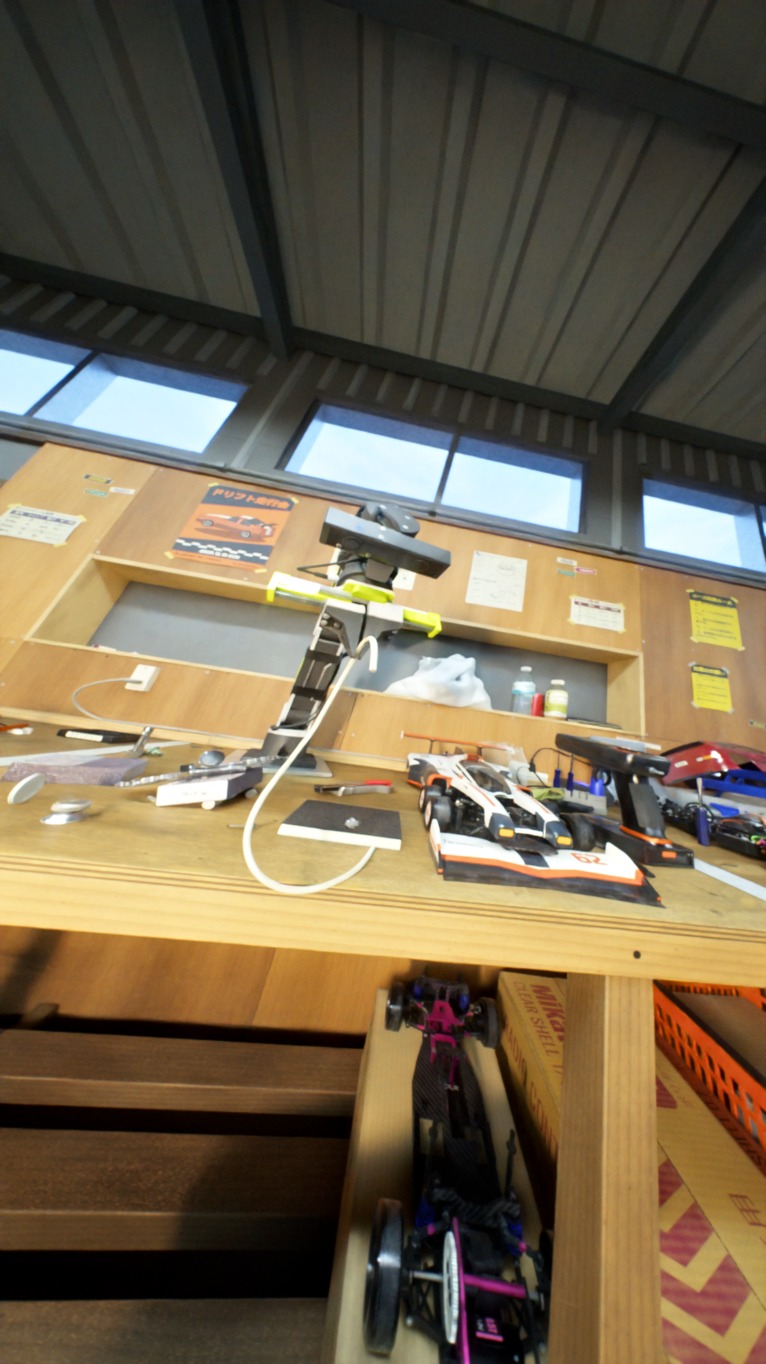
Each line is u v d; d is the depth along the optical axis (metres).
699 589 1.165
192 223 1.251
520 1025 0.501
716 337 1.363
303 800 0.396
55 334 1.348
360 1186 0.325
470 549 1.081
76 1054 0.489
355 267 1.306
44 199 1.238
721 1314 0.257
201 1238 0.350
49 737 0.554
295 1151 0.417
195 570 0.916
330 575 0.323
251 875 0.206
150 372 1.425
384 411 1.471
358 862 0.247
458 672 0.863
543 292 1.304
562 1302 0.186
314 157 1.077
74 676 0.778
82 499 0.942
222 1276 0.358
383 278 1.321
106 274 1.425
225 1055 0.518
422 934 0.205
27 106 1.056
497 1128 0.390
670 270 1.207
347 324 1.481
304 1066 0.519
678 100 0.865
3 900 0.183
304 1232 0.361
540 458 1.566
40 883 0.188
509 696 1.069
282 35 0.885
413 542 0.270
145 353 1.378
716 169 0.988
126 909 0.189
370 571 0.285
